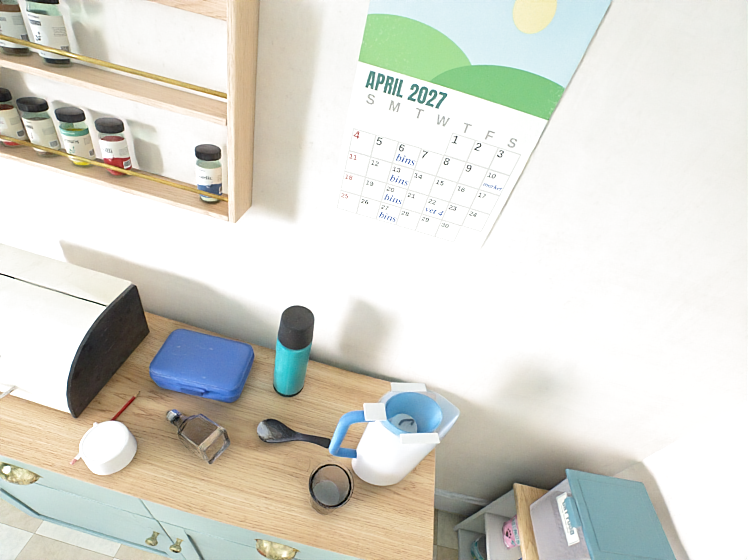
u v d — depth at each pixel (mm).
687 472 913
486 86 493
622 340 759
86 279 744
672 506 923
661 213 569
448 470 1296
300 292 821
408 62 490
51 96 607
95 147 661
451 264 705
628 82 463
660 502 960
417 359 908
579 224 607
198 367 766
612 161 532
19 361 645
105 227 790
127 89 517
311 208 674
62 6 510
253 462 714
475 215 624
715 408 855
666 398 859
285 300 847
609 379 846
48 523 1171
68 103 611
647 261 629
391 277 750
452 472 1302
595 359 810
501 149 545
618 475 1128
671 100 467
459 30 456
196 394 764
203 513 625
